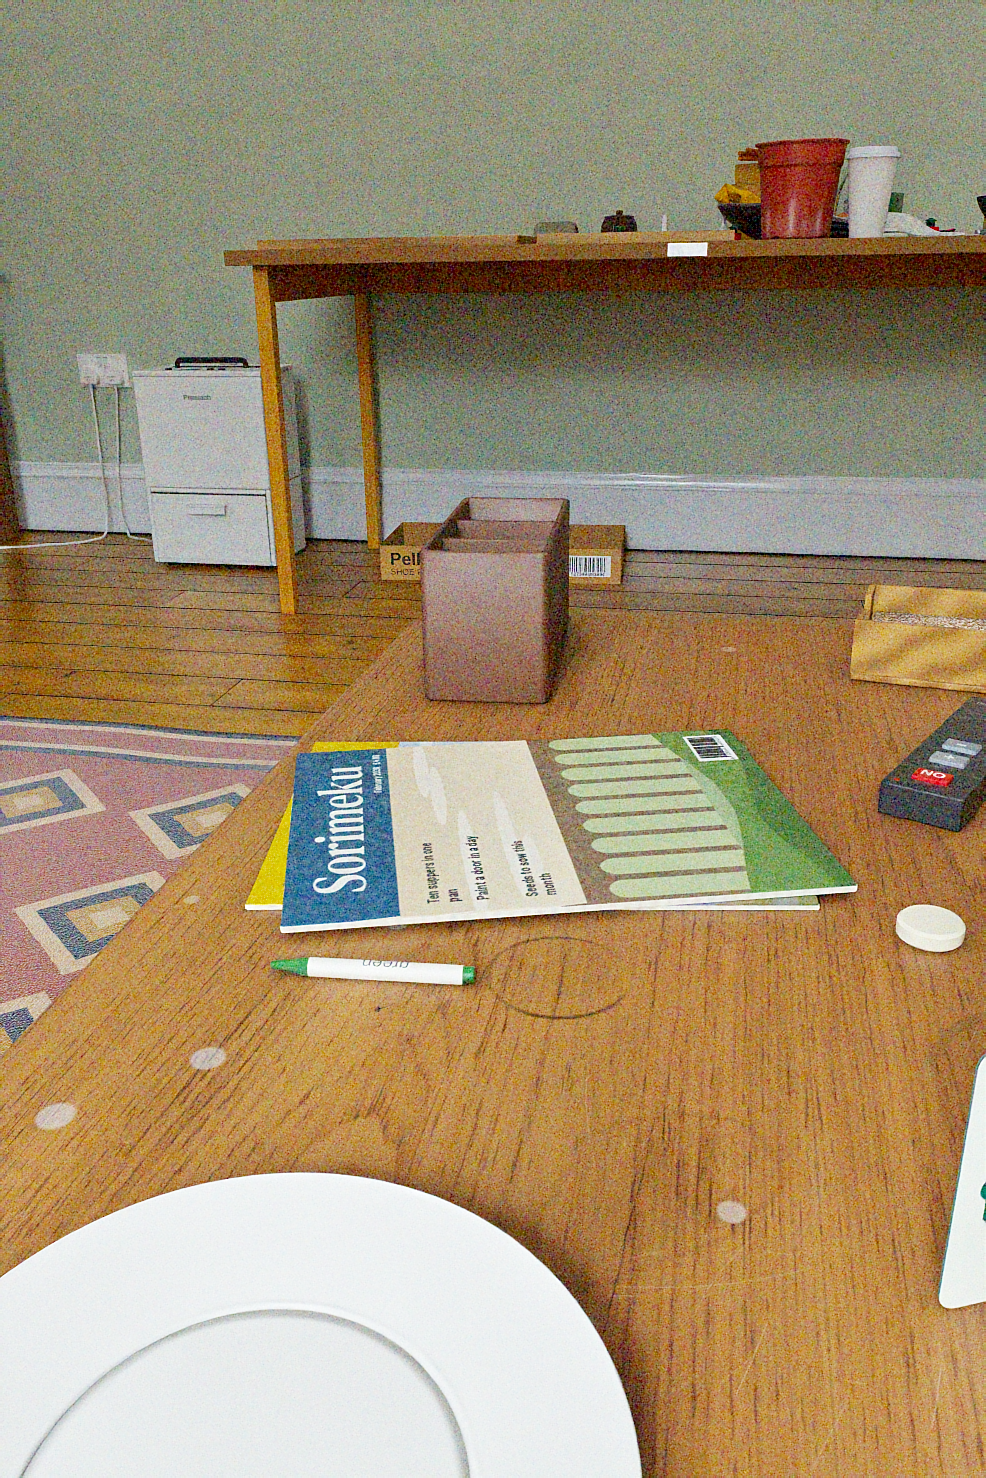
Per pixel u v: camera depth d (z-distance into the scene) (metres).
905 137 2.651
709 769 0.710
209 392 2.823
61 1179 0.411
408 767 0.720
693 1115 0.436
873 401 2.868
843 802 0.683
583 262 2.798
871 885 0.593
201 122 2.951
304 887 0.584
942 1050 0.470
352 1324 0.343
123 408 3.274
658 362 2.937
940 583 2.746
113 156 3.027
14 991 1.243
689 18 2.652
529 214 2.872
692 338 2.900
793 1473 0.308
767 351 2.876
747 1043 0.476
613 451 3.041
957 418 2.843
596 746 0.746
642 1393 0.330
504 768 0.716
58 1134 0.432
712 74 2.683
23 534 3.417
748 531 3.023
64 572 2.982
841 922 0.561
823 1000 0.502
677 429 2.987
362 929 0.562
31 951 1.315
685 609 2.578
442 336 3.023
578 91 2.752
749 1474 0.308
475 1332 0.335
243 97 2.909
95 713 2.038
